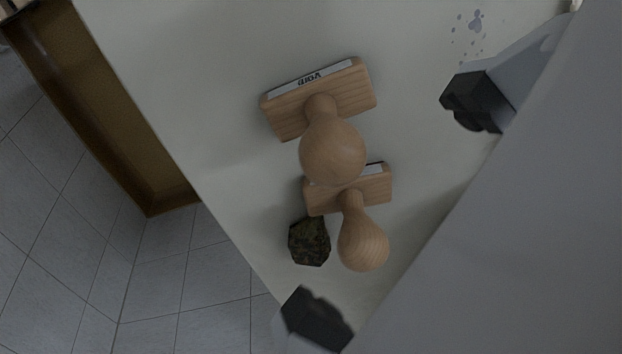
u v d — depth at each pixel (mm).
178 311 856
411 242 315
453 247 52
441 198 280
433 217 295
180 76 192
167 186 1208
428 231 307
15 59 746
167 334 814
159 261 1007
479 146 247
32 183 733
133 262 1033
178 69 189
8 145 685
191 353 759
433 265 53
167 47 180
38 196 742
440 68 204
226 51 186
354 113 200
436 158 251
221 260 938
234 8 171
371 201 249
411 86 211
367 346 53
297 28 181
